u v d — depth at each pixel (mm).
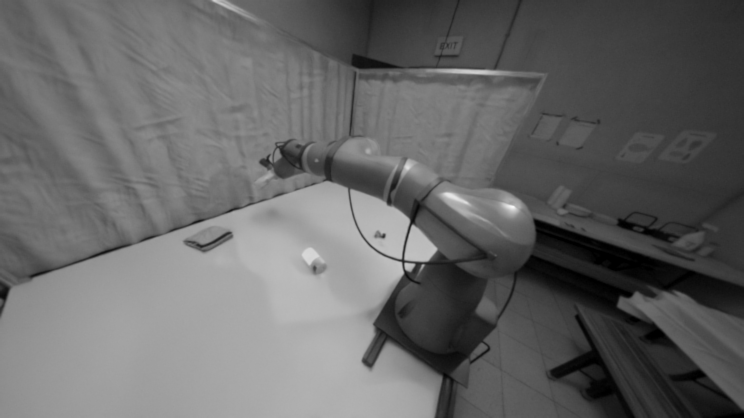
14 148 405
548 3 1448
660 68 1257
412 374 428
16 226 438
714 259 1194
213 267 634
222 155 852
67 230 523
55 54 397
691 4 1082
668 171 1426
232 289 570
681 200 1439
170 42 558
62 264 531
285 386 377
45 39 379
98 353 364
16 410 273
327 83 1214
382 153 1582
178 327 443
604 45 1371
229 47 696
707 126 1230
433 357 438
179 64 600
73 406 291
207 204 866
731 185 1259
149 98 574
